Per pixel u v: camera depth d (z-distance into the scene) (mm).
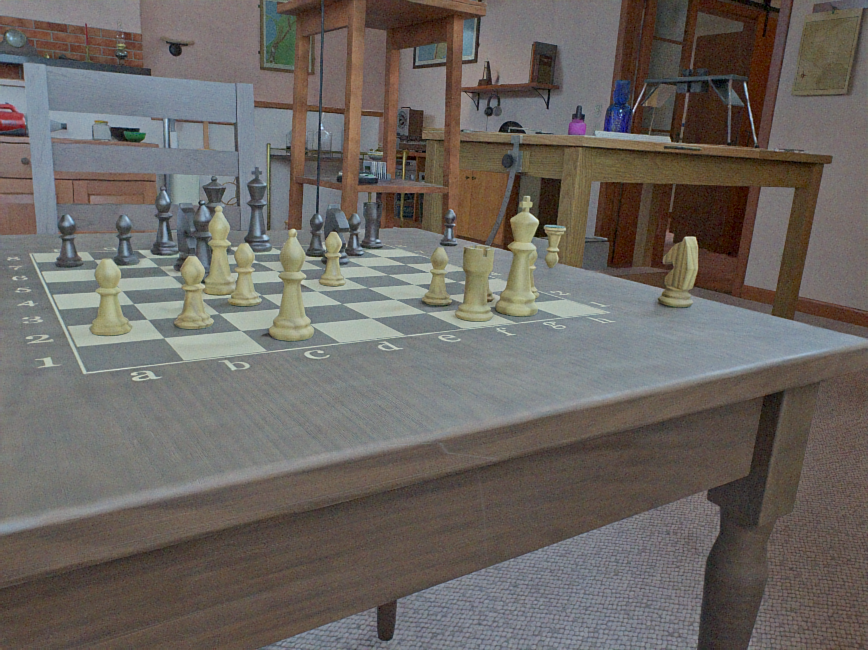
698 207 6987
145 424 310
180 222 649
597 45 5359
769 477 555
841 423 2382
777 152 2277
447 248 903
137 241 811
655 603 1357
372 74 7944
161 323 473
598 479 460
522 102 6139
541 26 5855
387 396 362
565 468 438
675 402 418
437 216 2468
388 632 1204
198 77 6935
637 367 438
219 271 565
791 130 4152
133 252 672
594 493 461
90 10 5795
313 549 347
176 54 6753
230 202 4125
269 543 332
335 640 1205
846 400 2624
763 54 6189
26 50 5499
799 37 4065
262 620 340
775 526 1674
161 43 6679
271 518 284
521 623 1276
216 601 324
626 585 1408
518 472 415
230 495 270
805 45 4005
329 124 4346
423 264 770
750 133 6362
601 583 1410
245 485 273
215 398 345
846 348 524
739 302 4365
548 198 5486
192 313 463
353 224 791
